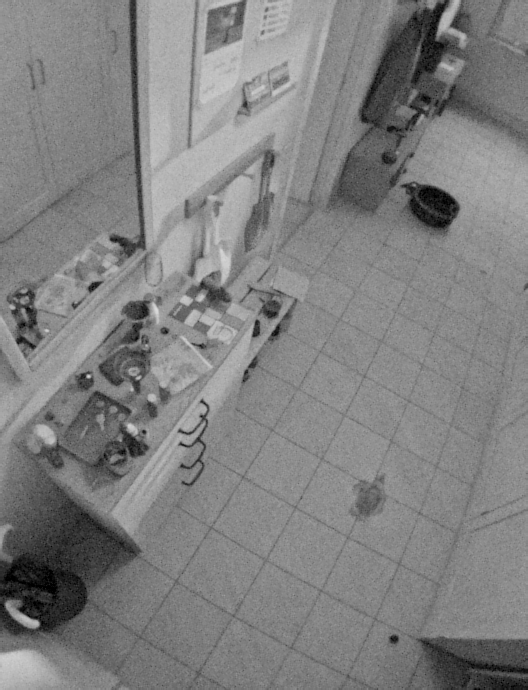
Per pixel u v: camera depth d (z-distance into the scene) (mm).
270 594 1892
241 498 2121
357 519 2142
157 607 1788
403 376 2651
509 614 1346
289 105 1719
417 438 2437
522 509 1677
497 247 3546
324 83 2560
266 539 2030
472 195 3938
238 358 1626
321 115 2748
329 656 1767
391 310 2925
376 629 1856
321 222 3303
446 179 4007
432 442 2436
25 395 1134
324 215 3356
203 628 1769
